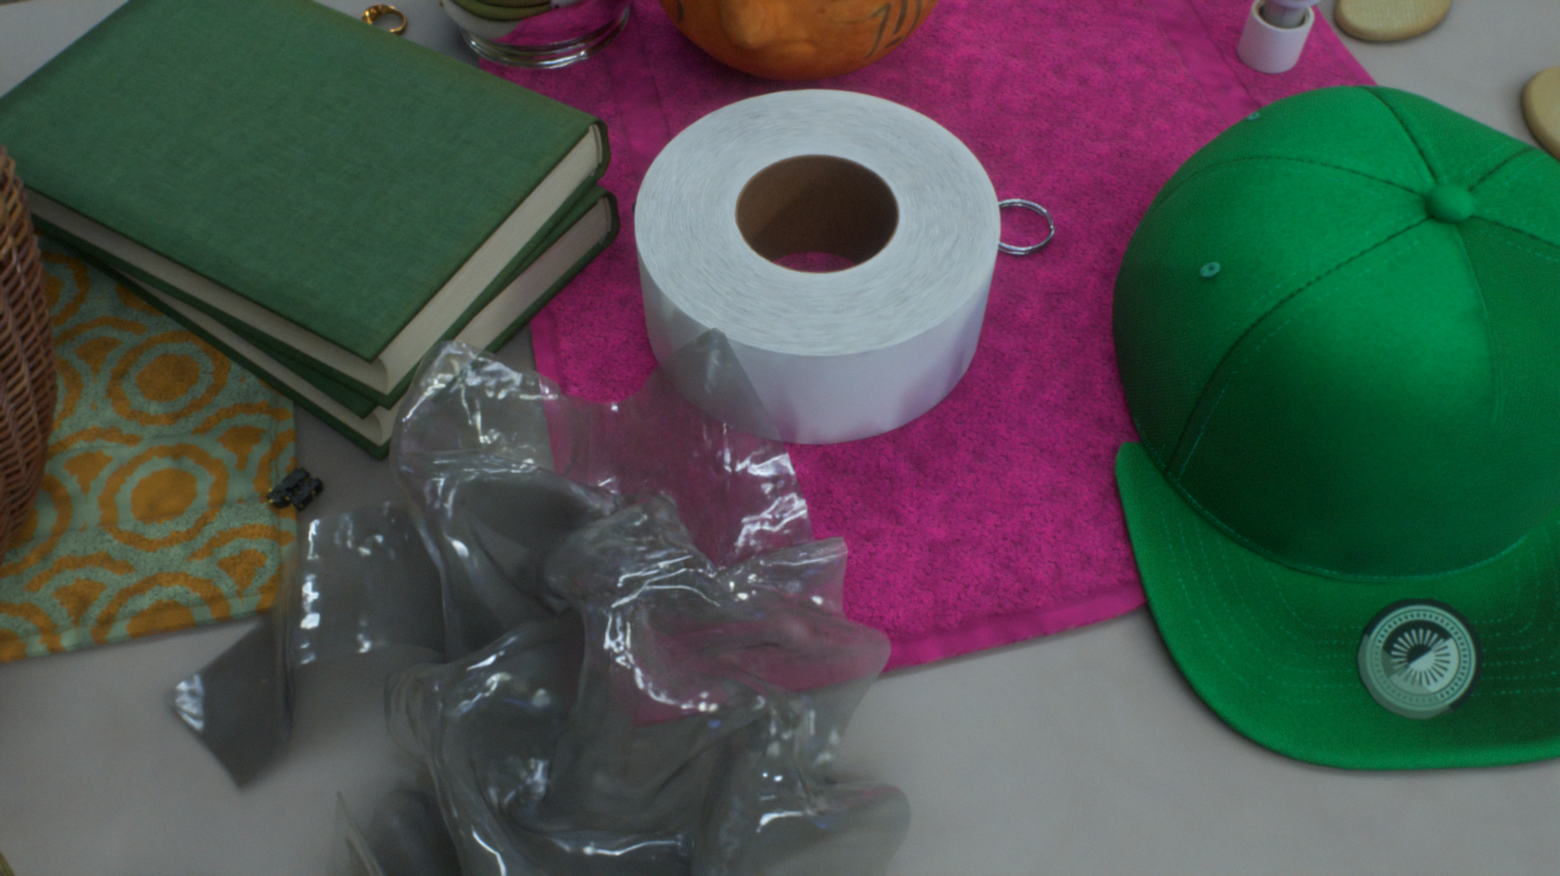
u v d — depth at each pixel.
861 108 0.559
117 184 0.529
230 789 0.460
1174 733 0.468
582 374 0.555
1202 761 0.462
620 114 0.643
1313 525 0.465
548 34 0.628
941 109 0.642
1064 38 0.671
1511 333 0.423
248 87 0.560
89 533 0.513
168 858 0.447
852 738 0.468
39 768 0.465
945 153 0.543
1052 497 0.519
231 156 0.537
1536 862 0.441
